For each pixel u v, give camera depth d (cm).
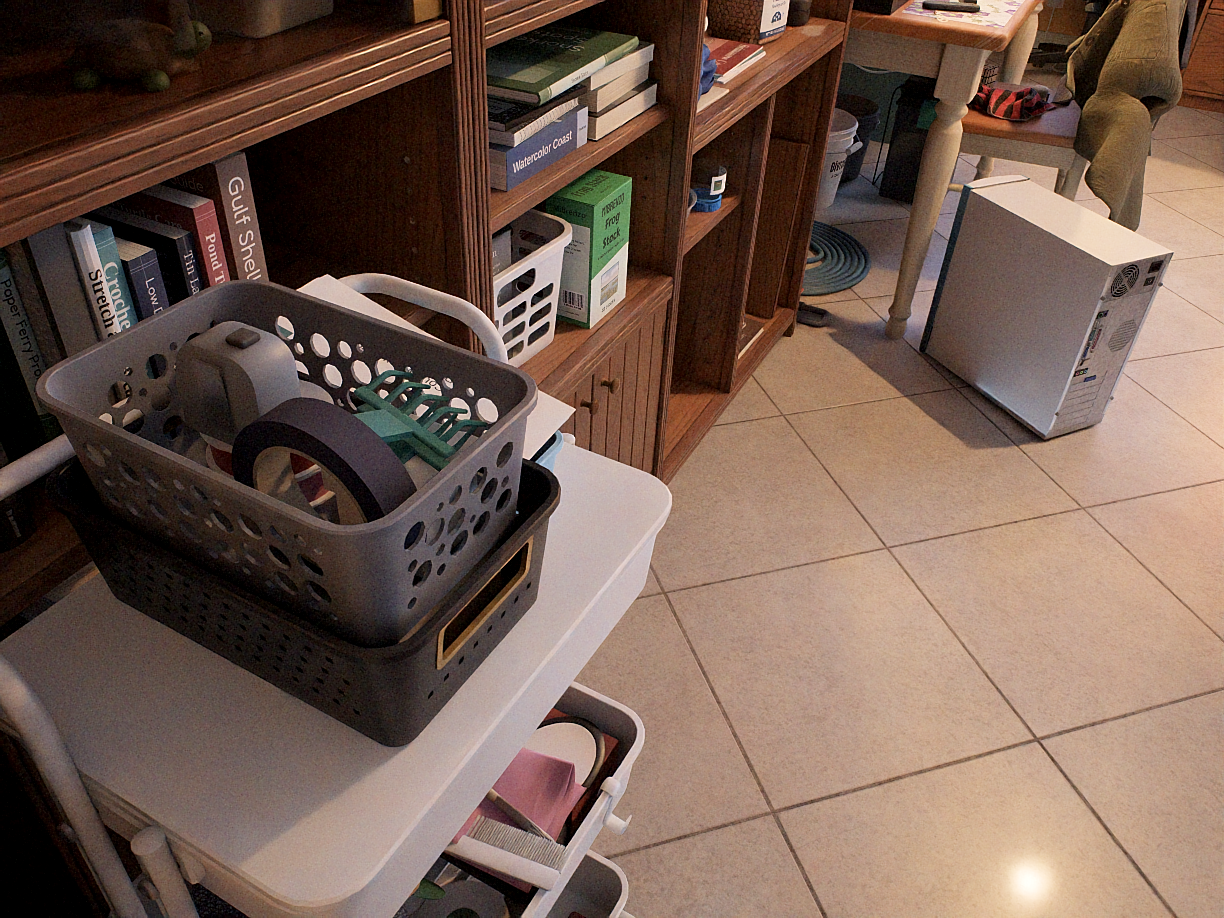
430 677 53.1
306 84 72.2
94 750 54.0
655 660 160.9
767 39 183.3
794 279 237.4
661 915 126.9
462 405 71.2
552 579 66.1
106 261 68.1
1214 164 361.2
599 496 73.3
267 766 53.7
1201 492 203.2
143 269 70.5
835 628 168.3
